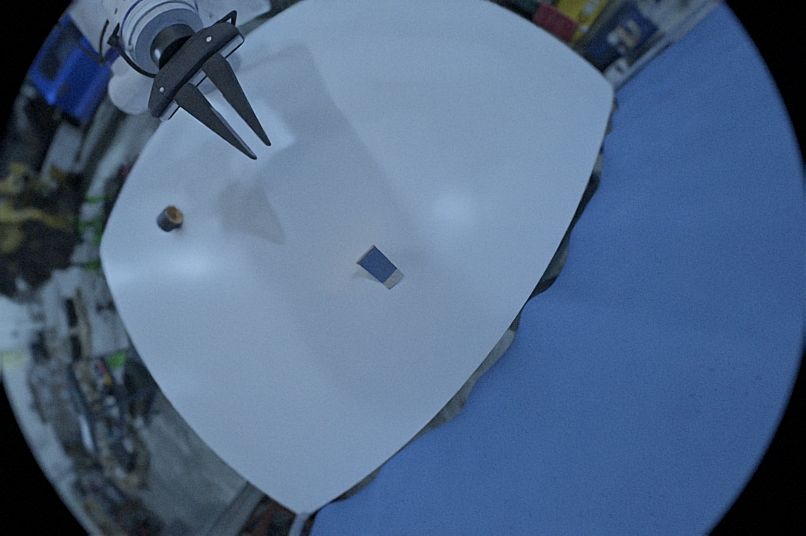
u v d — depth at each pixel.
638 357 0.116
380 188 0.368
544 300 0.316
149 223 0.361
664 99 0.176
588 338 0.189
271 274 0.353
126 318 0.335
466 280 0.355
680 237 0.127
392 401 0.335
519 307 0.351
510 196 0.369
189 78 0.112
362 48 0.403
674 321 0.096
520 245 0.361
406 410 0.334
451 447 0.265
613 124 0.389
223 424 0.321
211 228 0.360
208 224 0.361
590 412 0.137
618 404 0.114
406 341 0.345
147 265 0.351
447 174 0.371
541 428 0.169
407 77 0.393
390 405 0.334
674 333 0.089
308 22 0.421
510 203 0.367
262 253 0.356
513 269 0.357
